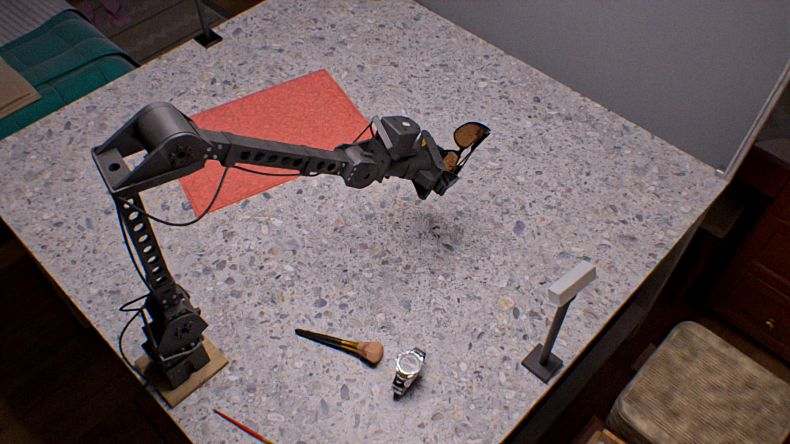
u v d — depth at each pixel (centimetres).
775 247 188.0
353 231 151.8
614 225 153.1
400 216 154.6
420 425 123.7
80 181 161.1
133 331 135.8
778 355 219.8
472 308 139.3
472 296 141.1
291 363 131.4
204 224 153.0
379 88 182.4
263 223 153.2
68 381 213.6
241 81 184.1
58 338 223.1
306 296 141.0
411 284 143.0
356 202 157.2
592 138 170.6
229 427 123.4
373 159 126.9
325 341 132.8
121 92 181.1
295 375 129.8
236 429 123.1
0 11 241.3
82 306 139.4
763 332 209.5
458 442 121.7
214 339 134.7
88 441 201.5
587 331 136.0
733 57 144.2
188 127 91.4
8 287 235.6
